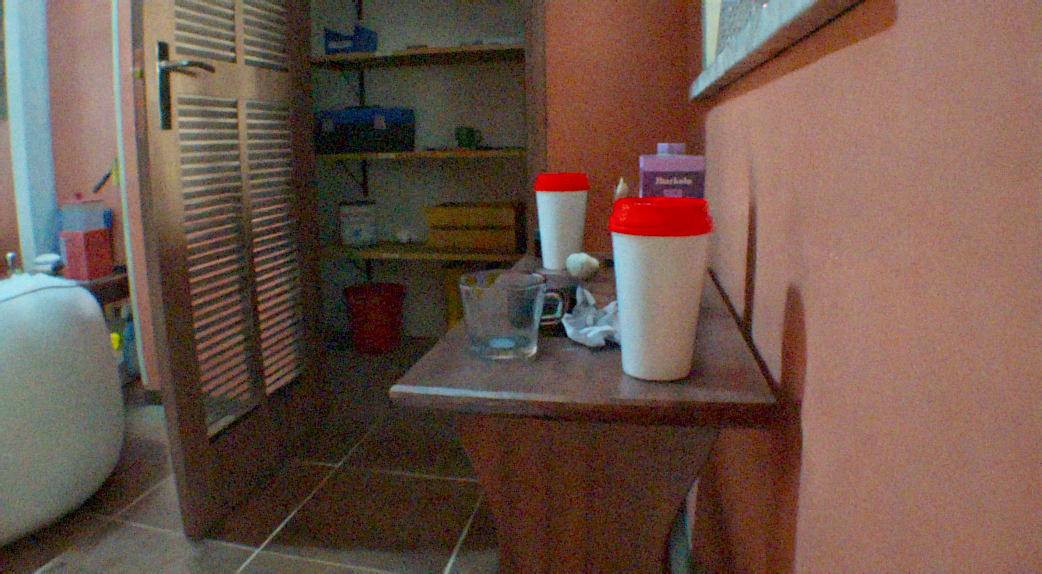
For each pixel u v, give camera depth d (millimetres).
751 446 710
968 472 230
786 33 481
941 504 251
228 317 1581
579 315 709
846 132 402
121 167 2103
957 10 243
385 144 2638
